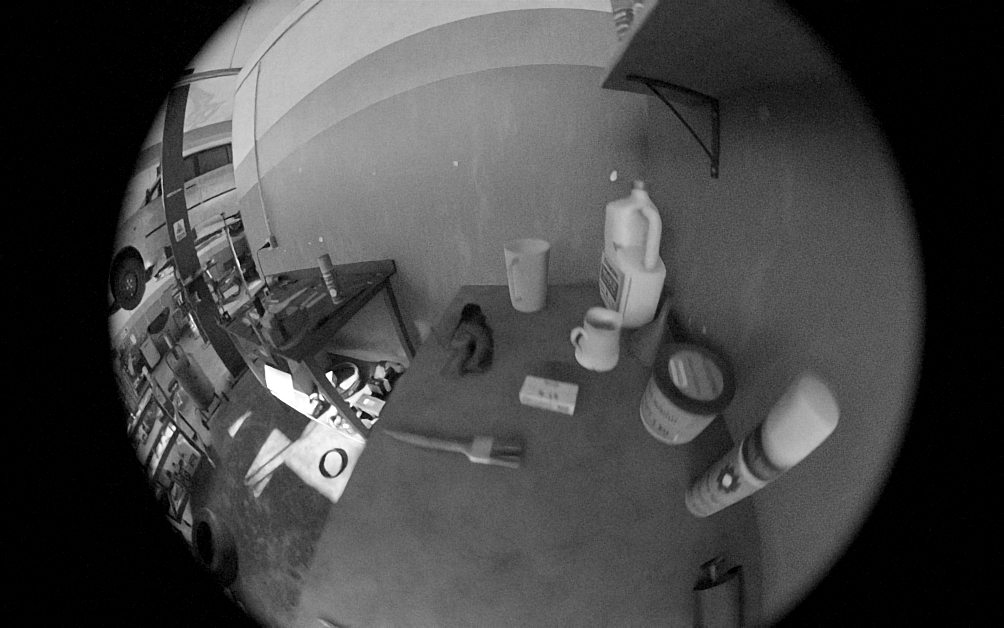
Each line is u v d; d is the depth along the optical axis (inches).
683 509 6.96
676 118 14.63
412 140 26.15
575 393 13.36
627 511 7.79
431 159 27.68
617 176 26.06
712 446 9.44
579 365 16.74
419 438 11.58
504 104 22.77
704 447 9.57
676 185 18.14
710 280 14.41
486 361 17.43
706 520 5.91
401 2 11.01
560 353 17.96
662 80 8.65
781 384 6.53
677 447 10.13
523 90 21.43
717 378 9.58
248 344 25.60
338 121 23.67
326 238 36.37
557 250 33.00
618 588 4.40
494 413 13.69
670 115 15.48
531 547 6.90
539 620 3.51
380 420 12.88
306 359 20.38
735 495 4.61
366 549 5.70
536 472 10.33
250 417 38.01
